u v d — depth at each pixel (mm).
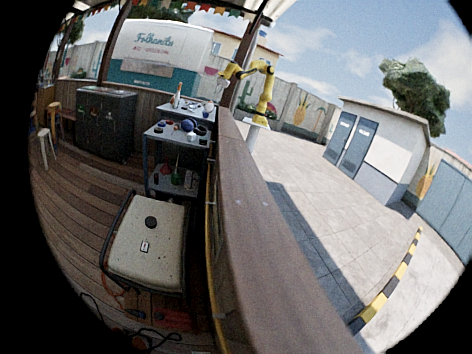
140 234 457
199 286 671
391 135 3260
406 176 3019
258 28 2015
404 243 1535
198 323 383
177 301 441
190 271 696
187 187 939
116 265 241
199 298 578
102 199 796
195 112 1172
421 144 2773
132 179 1279
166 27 2460
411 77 3891
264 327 92
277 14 1758
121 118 1201
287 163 3731
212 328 343
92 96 863
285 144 5635
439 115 3772
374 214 2467
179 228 617
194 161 1202
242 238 246
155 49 2622
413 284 673
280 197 2192
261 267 197
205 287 625
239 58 1744
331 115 8904
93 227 500
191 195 901
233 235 246
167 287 322
